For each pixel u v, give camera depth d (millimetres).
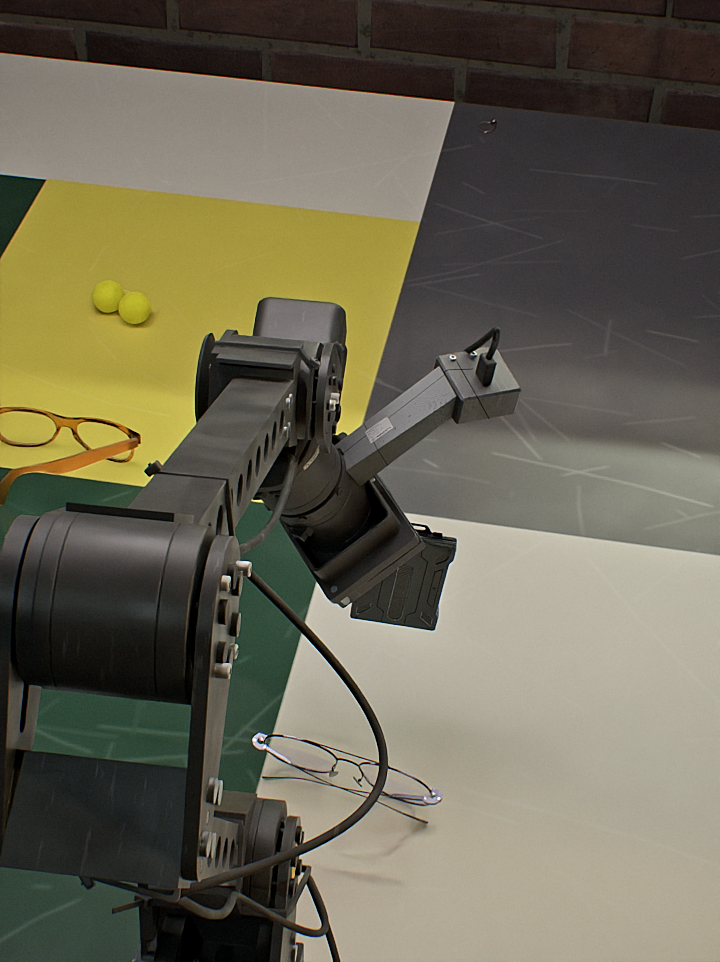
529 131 2029
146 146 1988
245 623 1450
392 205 1910
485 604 1471
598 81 2136
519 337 1742
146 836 704
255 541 900
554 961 1220
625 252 1854
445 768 1343
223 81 2098
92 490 1565
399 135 2016
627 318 1768
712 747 1363
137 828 705
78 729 1363
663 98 2135
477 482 1583
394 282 1805
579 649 1436
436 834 1297
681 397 1678
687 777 1341
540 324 1758
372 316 1762
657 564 1511
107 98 2063
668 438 1633
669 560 1514
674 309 1781
